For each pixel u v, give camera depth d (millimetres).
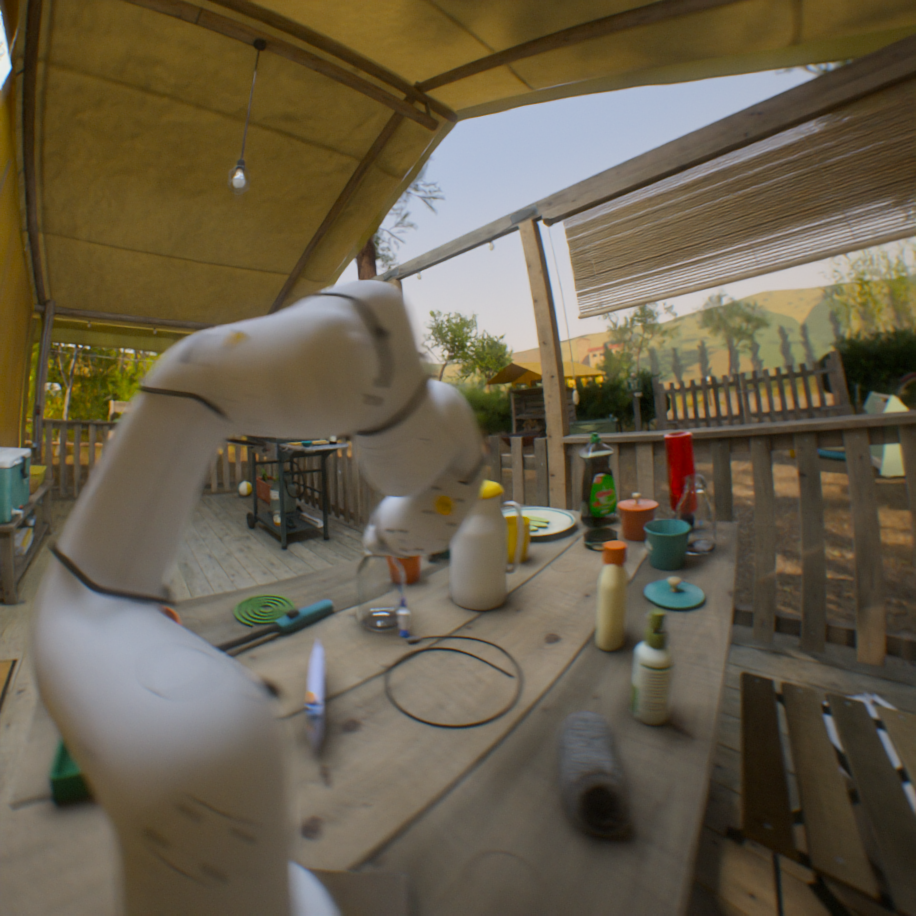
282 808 83
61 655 108
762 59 1090
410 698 333
